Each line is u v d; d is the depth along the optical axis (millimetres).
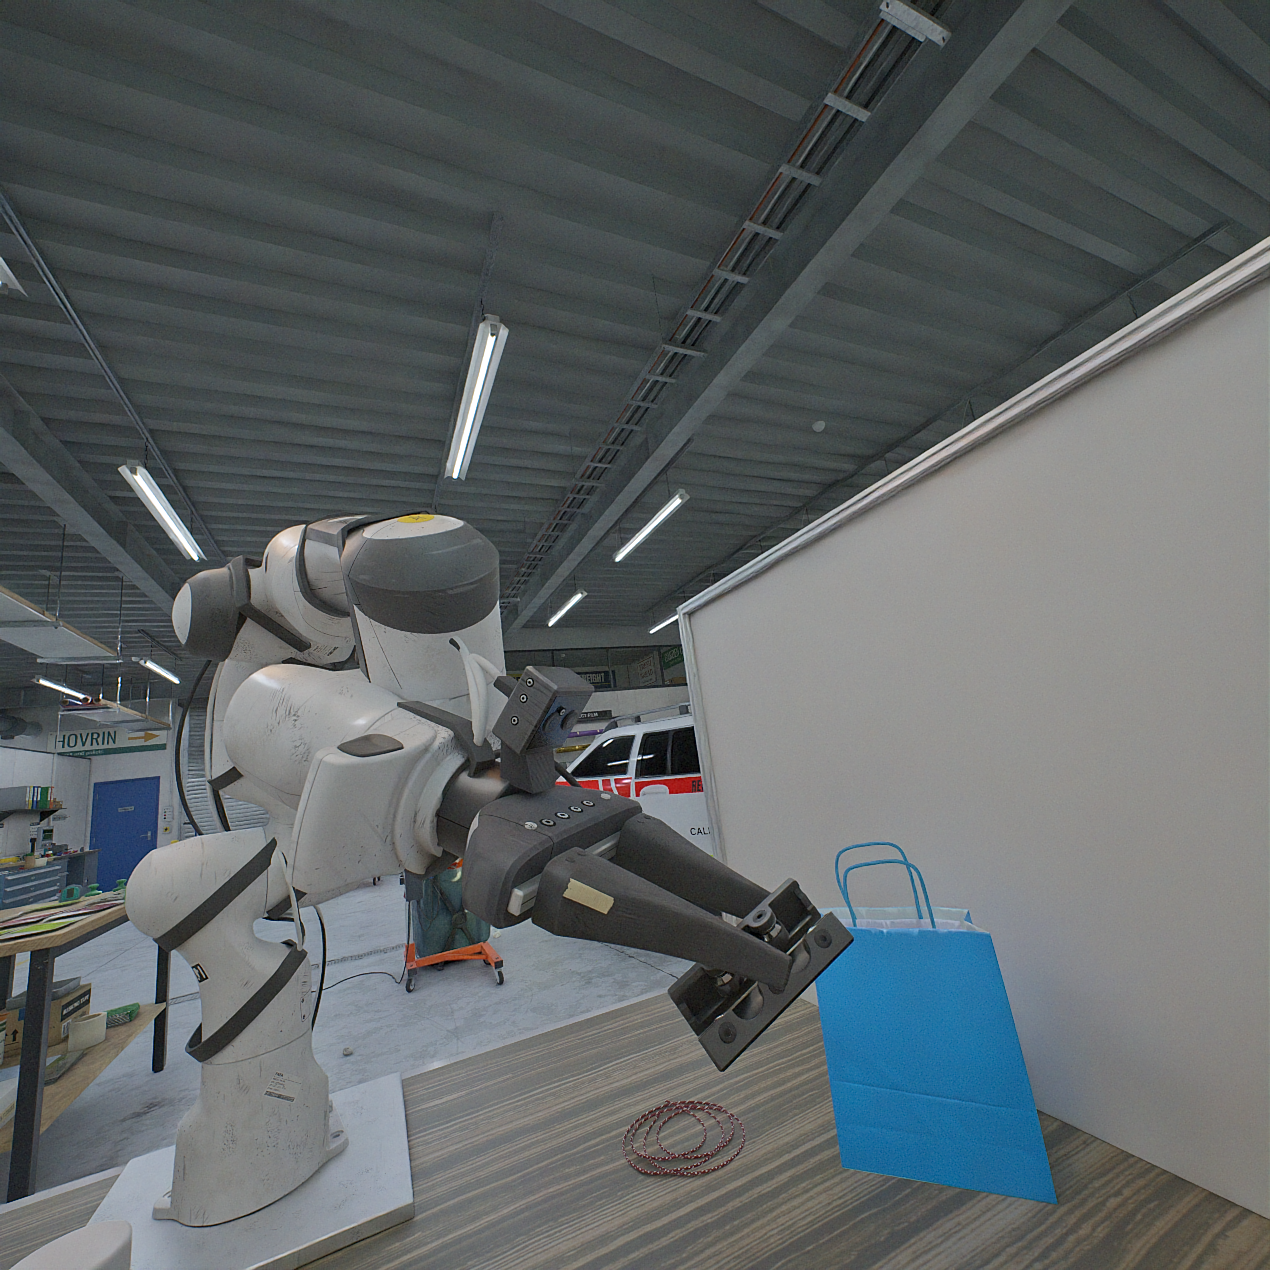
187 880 657
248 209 2633
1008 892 656
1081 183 3062
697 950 240
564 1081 818
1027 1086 532
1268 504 460
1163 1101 533
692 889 300
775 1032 878
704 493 5920
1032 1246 475
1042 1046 628
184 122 2220
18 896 6840
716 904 294
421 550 359
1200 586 498
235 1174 621
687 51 2201
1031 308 3917
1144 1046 545
